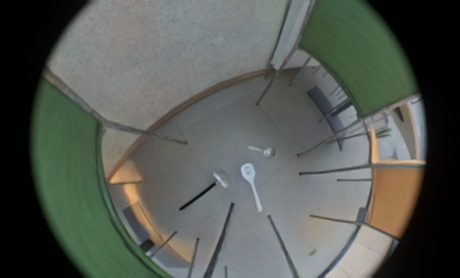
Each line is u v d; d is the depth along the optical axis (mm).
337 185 426
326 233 273
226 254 326
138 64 159
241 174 487
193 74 391
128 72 150
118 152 370
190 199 446
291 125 562
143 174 466
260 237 372
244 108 585
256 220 413
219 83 555
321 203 403
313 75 804
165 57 218
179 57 259
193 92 507
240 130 547
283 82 675
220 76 507
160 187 453
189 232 379
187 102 540
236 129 548
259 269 239
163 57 213
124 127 142
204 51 295
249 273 224
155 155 504
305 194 441
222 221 414
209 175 484
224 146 524
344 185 412
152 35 100
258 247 342
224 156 510
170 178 472
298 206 421
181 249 318
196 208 433
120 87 164
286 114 583
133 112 310
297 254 254
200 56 312
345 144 533
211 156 510
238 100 600
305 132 552
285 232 368
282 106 599
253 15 148
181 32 154
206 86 525
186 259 280
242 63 479
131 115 311
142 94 284
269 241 354
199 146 522
